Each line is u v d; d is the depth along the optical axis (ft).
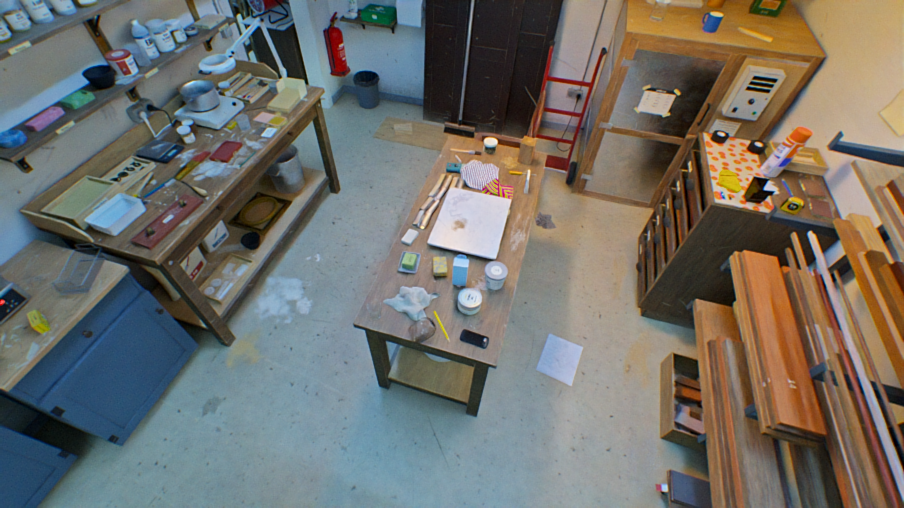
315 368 8.083
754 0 8.619
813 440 4.643
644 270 9.040
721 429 5.648
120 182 7.073
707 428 5.918
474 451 7.141
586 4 10.618
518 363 8.194
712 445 5.696
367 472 6.914
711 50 7.980
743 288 6.021
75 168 6.872
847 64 7.008
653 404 7.697
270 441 7.212
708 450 5.758
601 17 10.676
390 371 7.508
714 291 7.720
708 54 8.039
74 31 6.389
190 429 7.327
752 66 7.900
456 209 7.265
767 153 7.214
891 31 6.220
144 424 7.373
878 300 4.527
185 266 8.284
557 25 10.767
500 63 11.682
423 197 7.657
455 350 5.677
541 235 10.417
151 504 6.586
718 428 5.716
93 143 7.051
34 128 5.753
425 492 6.734
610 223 10.714
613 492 6.762
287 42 12.541
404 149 12.659
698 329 6.916
